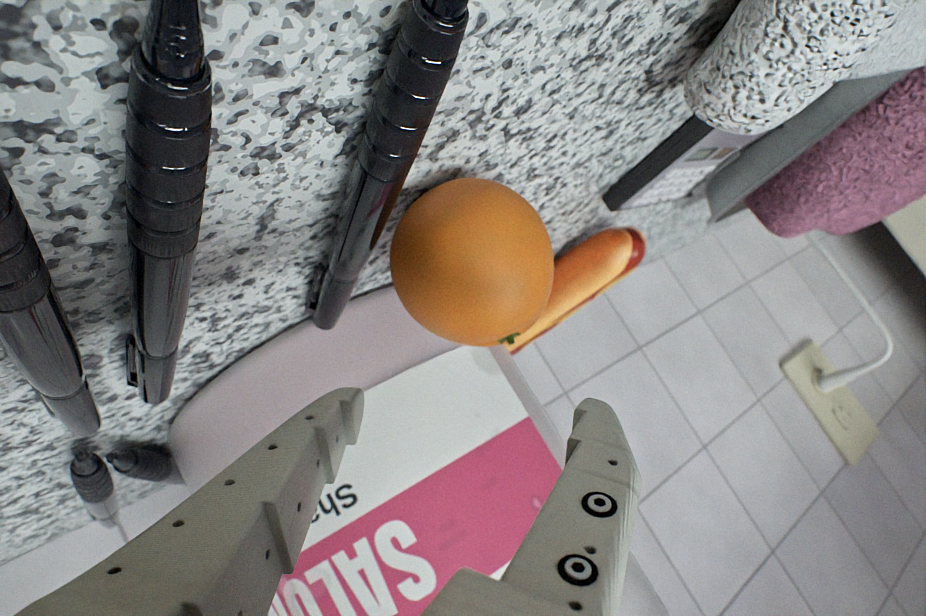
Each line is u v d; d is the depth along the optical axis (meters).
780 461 0.579
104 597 0.072
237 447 0.210
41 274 0.098
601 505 0.088
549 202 0.251
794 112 0.170
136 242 0.107
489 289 0.154
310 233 0.161
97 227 0.112
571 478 0.094
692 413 0.553
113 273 0.128
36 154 0.090
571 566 0.077
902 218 0.732
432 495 0.202
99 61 0.082
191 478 0.230
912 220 0.725
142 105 0.080
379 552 0.196
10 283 0.092
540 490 0.220
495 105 0.152
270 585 0.093
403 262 0.162
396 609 0.193
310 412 0.112
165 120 0.082
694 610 0.463
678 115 0.239
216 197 0.124
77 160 0.095
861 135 0.323
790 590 0.515
